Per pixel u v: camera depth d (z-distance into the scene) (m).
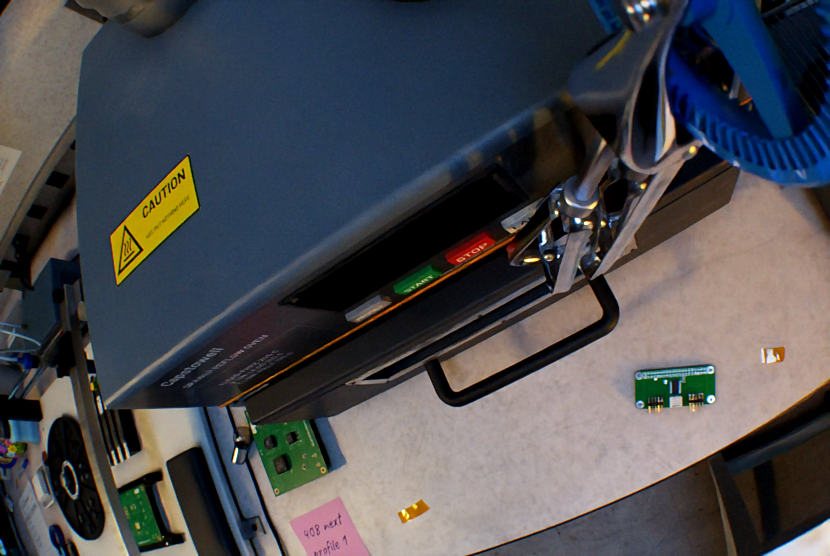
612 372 0.404
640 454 0.384
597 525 1.193
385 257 0.252
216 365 0.300
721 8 0.062
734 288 0.368
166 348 0.267
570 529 1.221
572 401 0.415
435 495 0.455
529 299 0.364
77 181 0.350
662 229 0.326
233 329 0.262
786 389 0.336
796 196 0.349
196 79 0.291
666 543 1.104
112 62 0.360
